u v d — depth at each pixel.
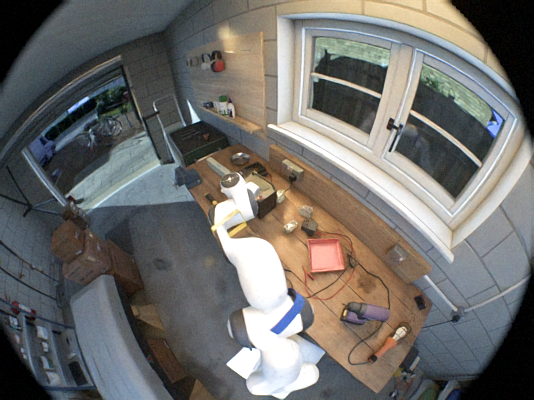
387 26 0.250
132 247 1.845
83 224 1.974
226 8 0.582
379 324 0.555
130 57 1.364
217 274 1.667
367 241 0.818
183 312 1.396
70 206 1.684
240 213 0.577
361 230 0.825
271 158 1.189
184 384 0.883
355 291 0.691
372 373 0.391
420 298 0.538
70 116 9.525
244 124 1.158
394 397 0.489
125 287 1.320
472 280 0.279
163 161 2.979
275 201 0.994
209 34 0.871
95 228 2.059
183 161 1.535
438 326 0.473
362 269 0.758
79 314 0.617
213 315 1.392
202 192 1.158
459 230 0.394
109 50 1.052
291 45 0.649
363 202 0.786
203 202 1.100
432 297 0.527
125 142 4.004
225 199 1.108
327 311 0.650
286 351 0.286
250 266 0.370
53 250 0.666
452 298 0.392
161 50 1.590
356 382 0.797
